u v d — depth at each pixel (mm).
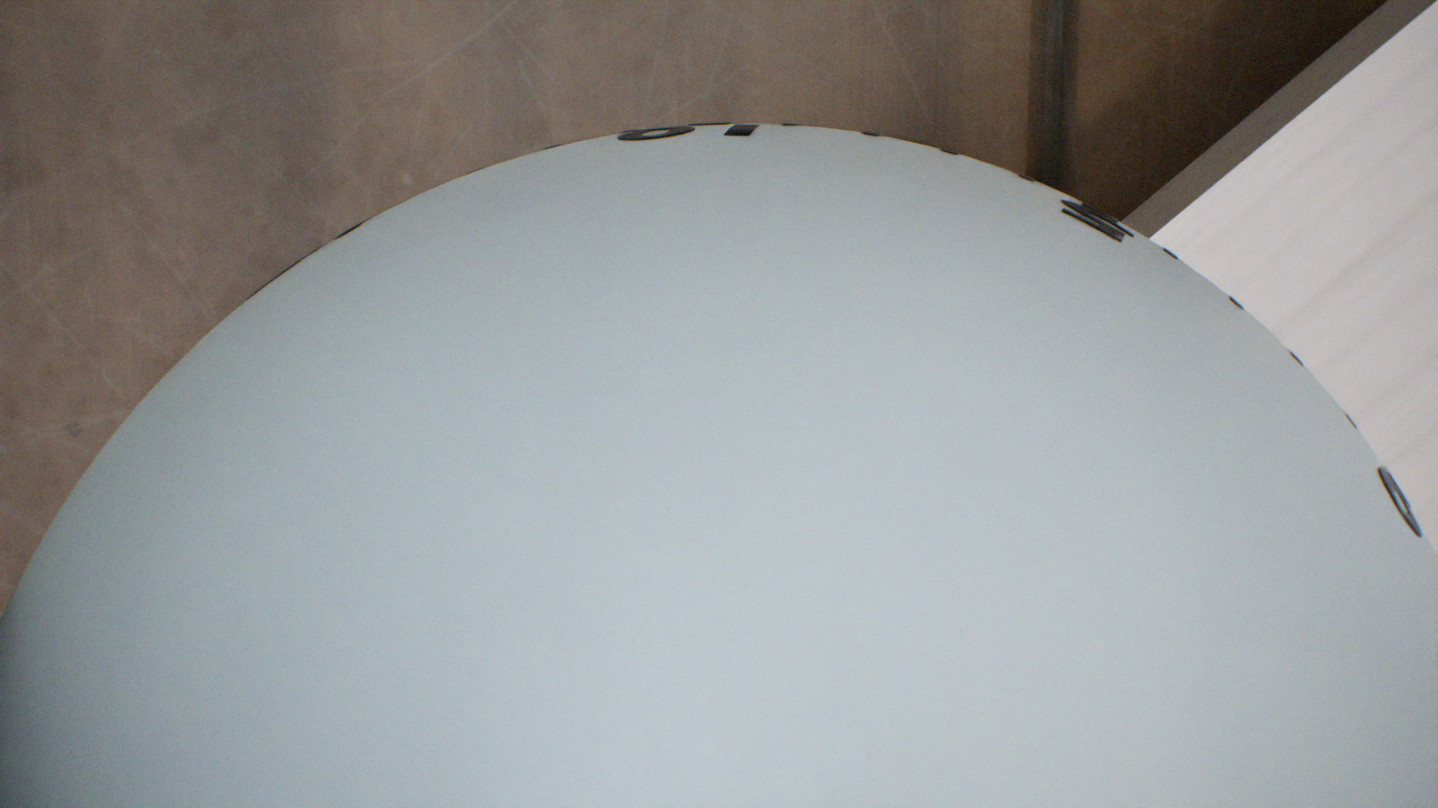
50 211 225
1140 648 94
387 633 92
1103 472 98
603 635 90
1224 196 201
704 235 104
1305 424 111
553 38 221
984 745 90
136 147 224
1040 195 118
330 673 92
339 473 97
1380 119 201
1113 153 222
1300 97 204
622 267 103
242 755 92
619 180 110
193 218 225
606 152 116
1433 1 201
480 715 89
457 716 89
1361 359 204
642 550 92
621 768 88
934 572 92
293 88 223
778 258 103
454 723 89
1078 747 91
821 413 96
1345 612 103
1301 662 99
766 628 90
